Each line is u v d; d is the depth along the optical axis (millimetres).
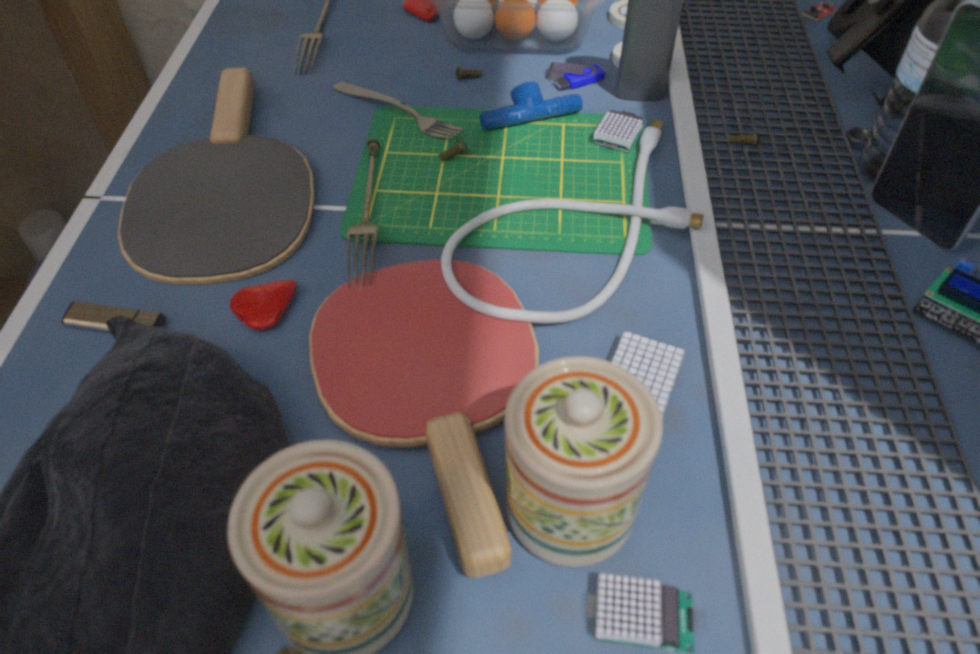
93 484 420
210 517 416
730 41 764
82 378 481
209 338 545
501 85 740
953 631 405
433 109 712
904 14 645
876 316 541
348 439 491
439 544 445
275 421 468
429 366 509
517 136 684
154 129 703
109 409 446
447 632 413
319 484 364
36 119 1104
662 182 646
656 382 501
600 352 532
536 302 562
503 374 502
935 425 485
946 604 414
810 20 807
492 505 431
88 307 554
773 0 815
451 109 712
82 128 1109
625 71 698
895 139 584
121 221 607
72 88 1059
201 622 393
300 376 523
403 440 472
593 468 367
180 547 405
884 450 480
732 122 697
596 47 780
